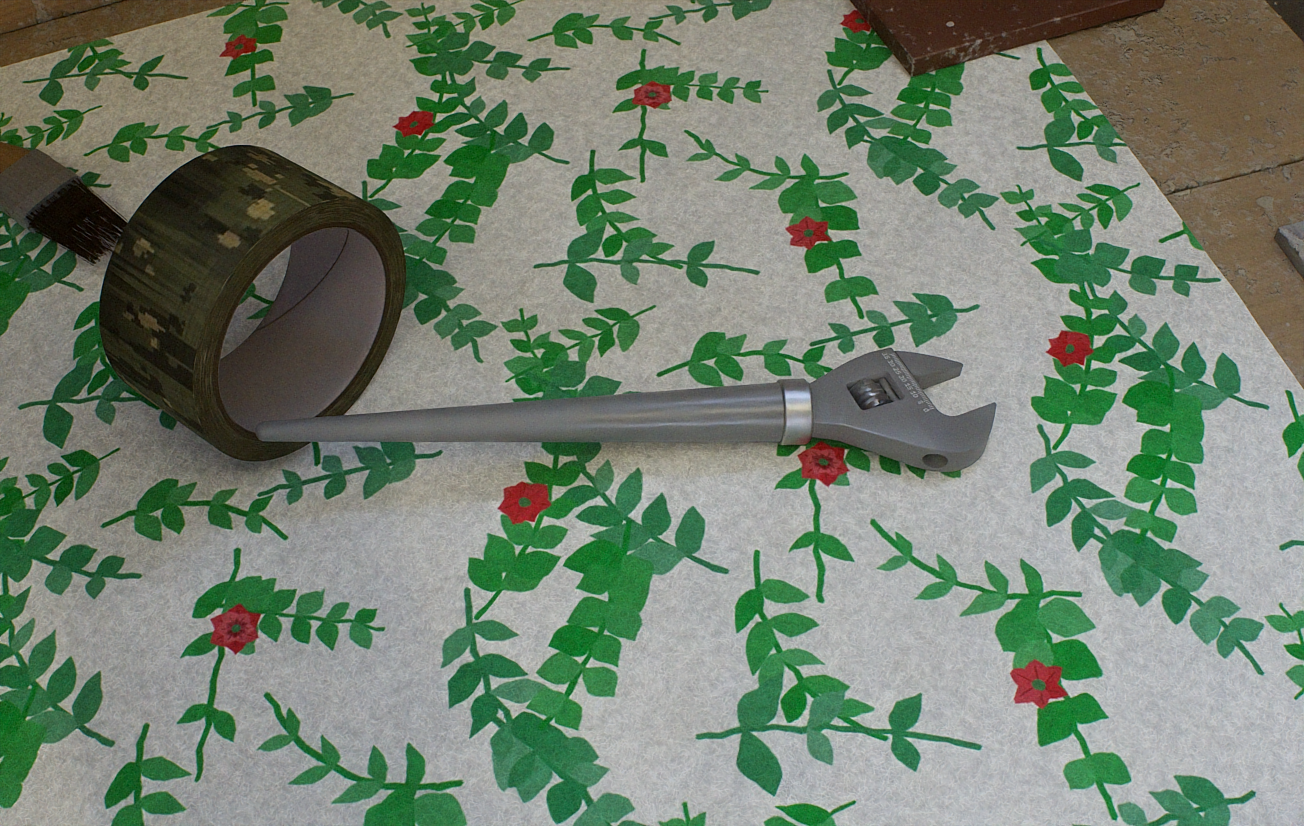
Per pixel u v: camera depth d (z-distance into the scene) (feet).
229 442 1.710
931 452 1.740
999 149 2.125
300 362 1.887
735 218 2.064
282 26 2.413
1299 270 1.953
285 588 1.720
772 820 1.506
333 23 2.408
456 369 1.920
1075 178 2.080
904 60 2.234
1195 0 2.347
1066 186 2.071
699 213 2.074
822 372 1.882
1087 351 1.876
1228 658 1.592
